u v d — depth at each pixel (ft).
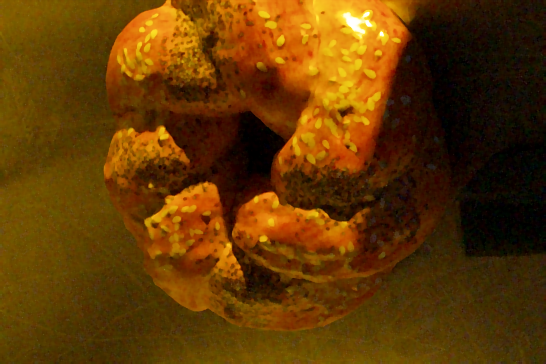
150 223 0.729
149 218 0.729
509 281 0.720
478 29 0.673
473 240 0.585
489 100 0.685
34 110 0.857
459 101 0.694
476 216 0.579
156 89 0.690
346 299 0.723
